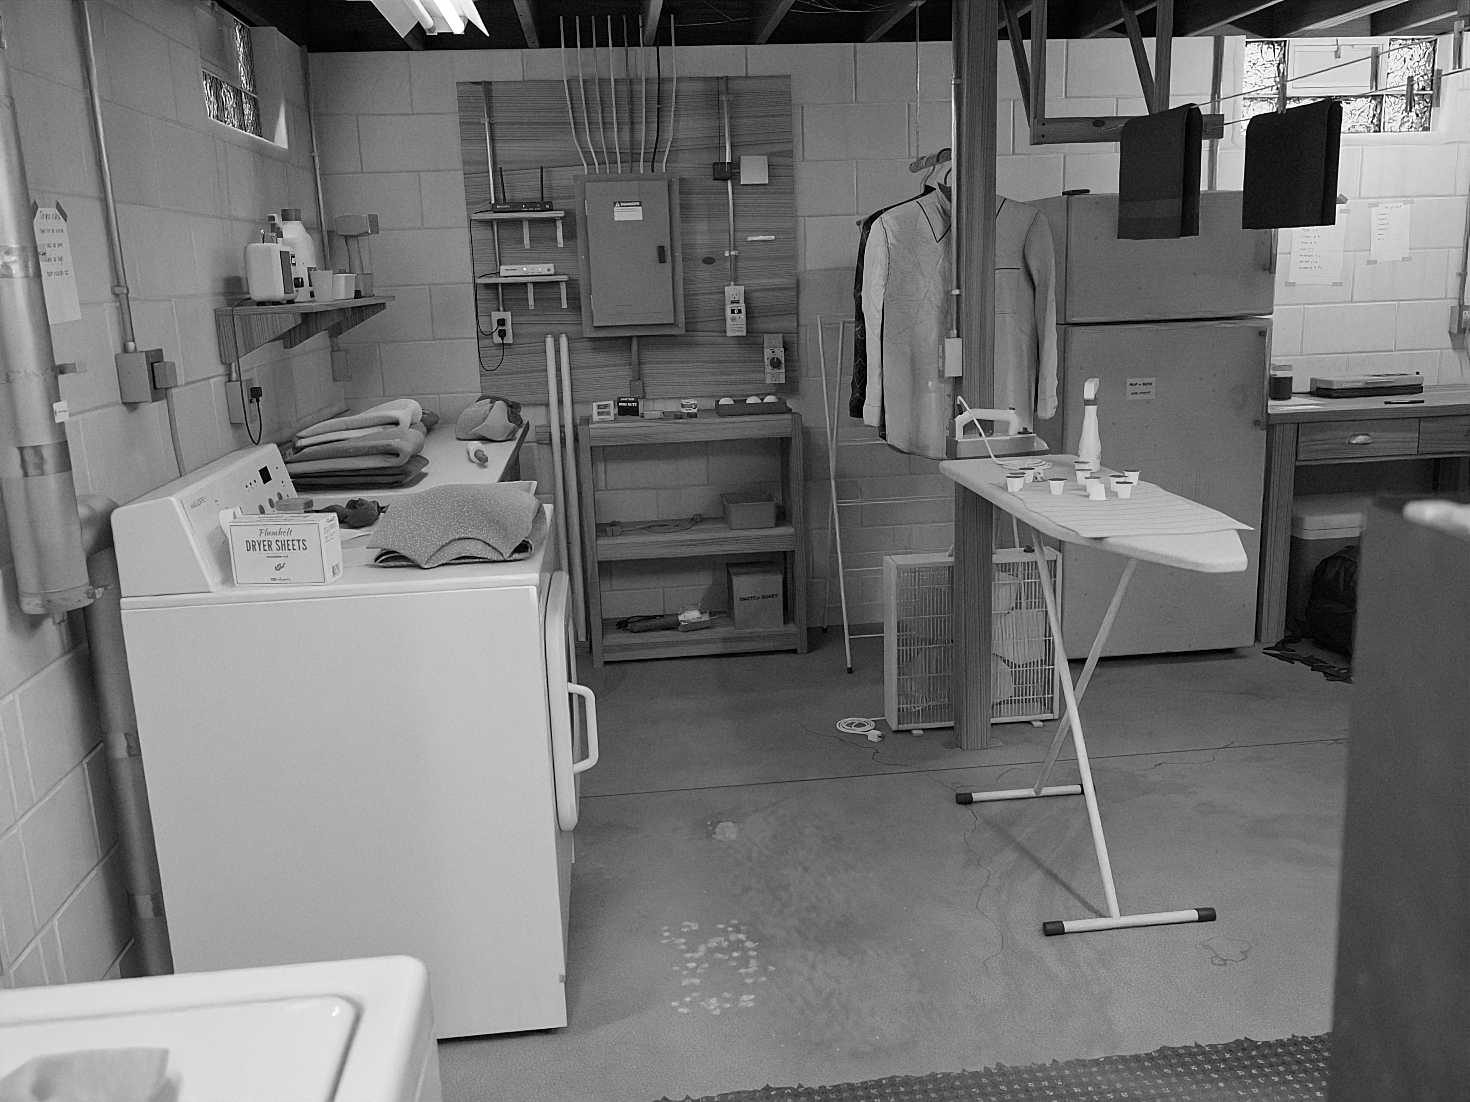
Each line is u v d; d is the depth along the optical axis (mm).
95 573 2174
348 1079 803
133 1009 894
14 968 1942
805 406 4802
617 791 3486
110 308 2470
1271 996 2422
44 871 2058
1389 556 429
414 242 4515
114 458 2446
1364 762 453
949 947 2635
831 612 4994
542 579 2352
